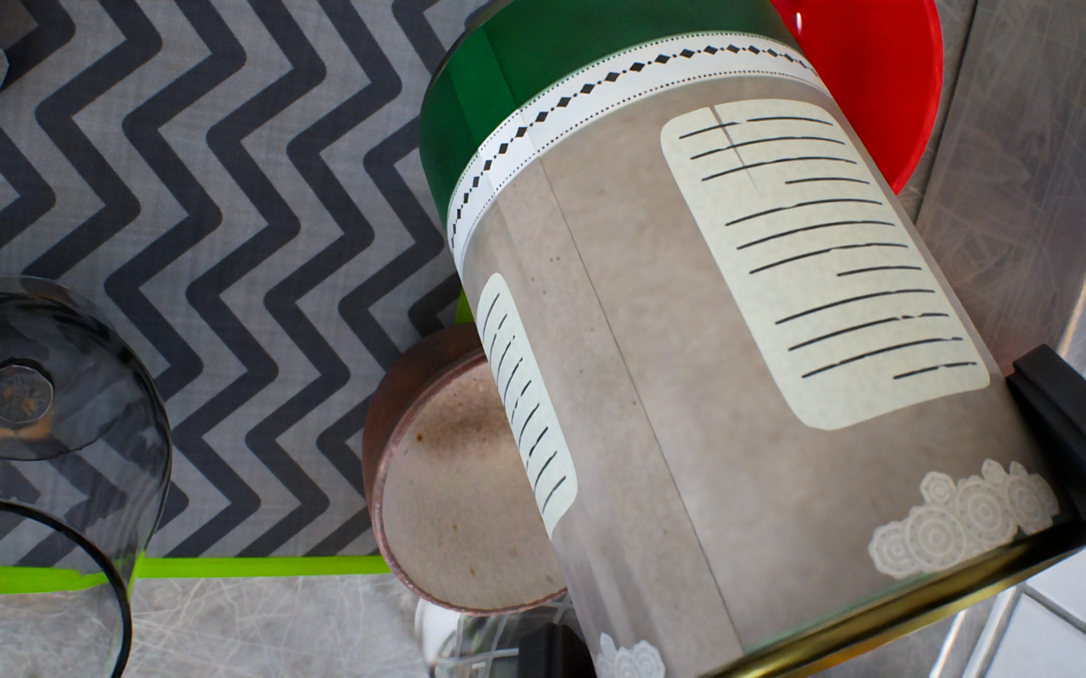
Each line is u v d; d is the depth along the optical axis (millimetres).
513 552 262
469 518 270
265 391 258
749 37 140
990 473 105
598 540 119
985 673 327
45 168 215
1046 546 101
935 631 322
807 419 107
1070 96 290
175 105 224
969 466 105
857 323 113
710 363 113
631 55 134
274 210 243
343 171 248
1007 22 314
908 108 259
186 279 239
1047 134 298
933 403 109
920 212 347
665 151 126
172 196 231
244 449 261
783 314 113
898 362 111
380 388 241
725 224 120
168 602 270
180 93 223
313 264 252
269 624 287
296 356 259
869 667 348
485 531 268
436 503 268
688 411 112
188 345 245
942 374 112
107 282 230
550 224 130
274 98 234
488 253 141
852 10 268
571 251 127
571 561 127
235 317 248
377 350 269
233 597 279
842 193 125
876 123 270
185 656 278
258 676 292
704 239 119
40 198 217
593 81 134
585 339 123
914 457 104
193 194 233
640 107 130
